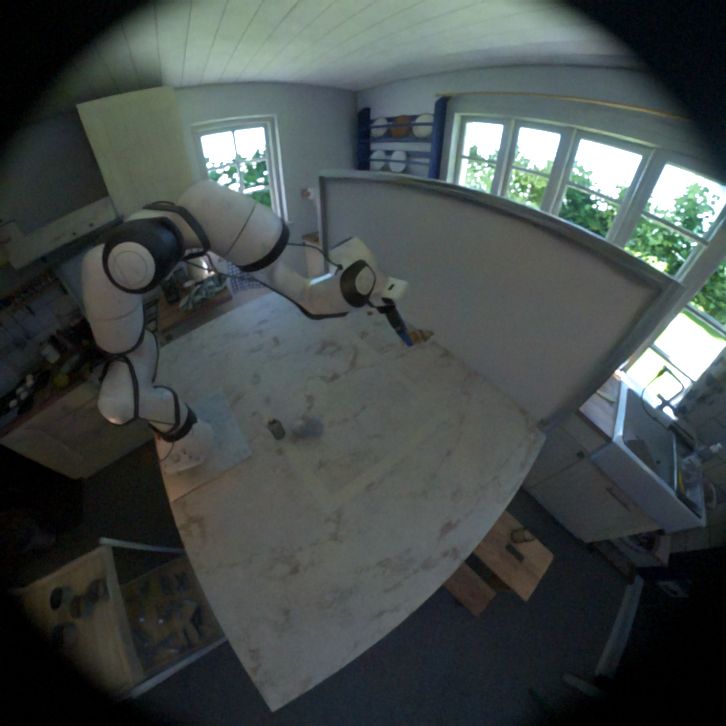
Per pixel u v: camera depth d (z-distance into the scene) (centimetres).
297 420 72.9
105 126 48.9
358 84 111.4
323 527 51.4
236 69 67.7
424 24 40.7
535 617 69.5
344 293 46.2
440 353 92.5
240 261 33.5
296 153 145.4
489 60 56.3
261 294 213.9
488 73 65.4
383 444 67.6
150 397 40.8
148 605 58.8
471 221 58.3
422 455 64.8
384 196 77.7
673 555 51.7
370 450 66.4
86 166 63.7
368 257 51.2
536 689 42.3
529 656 55.4
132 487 119.2
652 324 28.3
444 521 51.4
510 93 62.3
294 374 85.5
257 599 37.2
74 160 57.2
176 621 57.3
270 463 62.9
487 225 55.1
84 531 87.5
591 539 80.7
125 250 18.9
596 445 71.2
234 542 46.5
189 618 59.9
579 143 60.7
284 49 57.9
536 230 44.7
